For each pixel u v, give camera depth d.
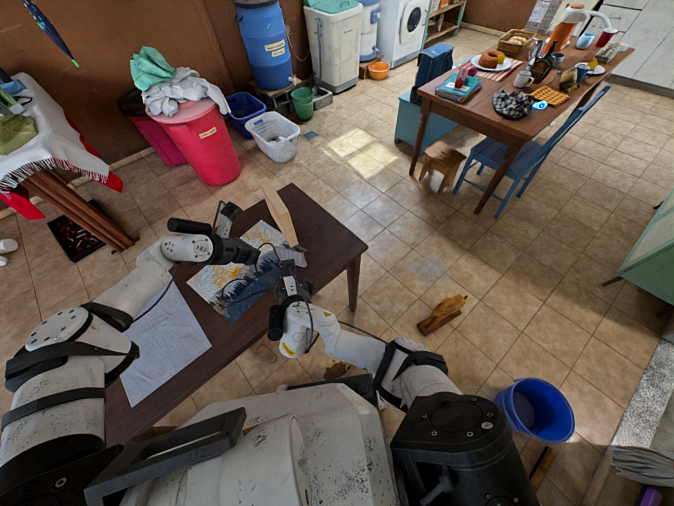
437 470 0.250
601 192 2.257
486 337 1.632
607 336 1.607
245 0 2.360
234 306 0.980
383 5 3.277
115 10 2.084
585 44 2.020
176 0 2.271
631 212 2.123
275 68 2.718
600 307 1.707
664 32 2.737
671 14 2.651
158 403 0.813
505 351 1.582
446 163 2.103
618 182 2.312
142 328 0.948
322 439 0.260
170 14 2.298
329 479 0.241
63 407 0.327
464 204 2.252
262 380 1.550
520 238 2.031
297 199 1.279
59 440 0.297
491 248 1.992
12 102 1.584
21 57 1.932
